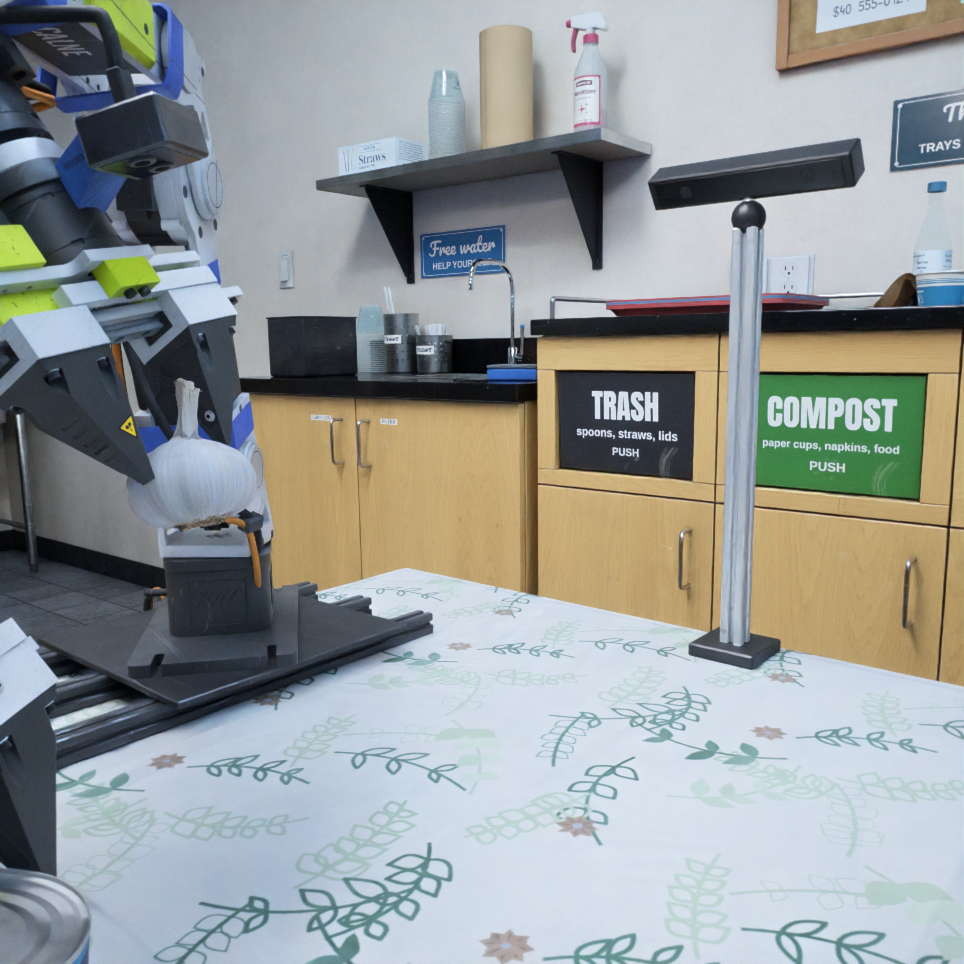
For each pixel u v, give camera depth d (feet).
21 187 1.338
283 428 7.158
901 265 5.748
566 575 5.691
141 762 1.971
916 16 5.473
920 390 4.269
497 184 7.635
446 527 6.195
